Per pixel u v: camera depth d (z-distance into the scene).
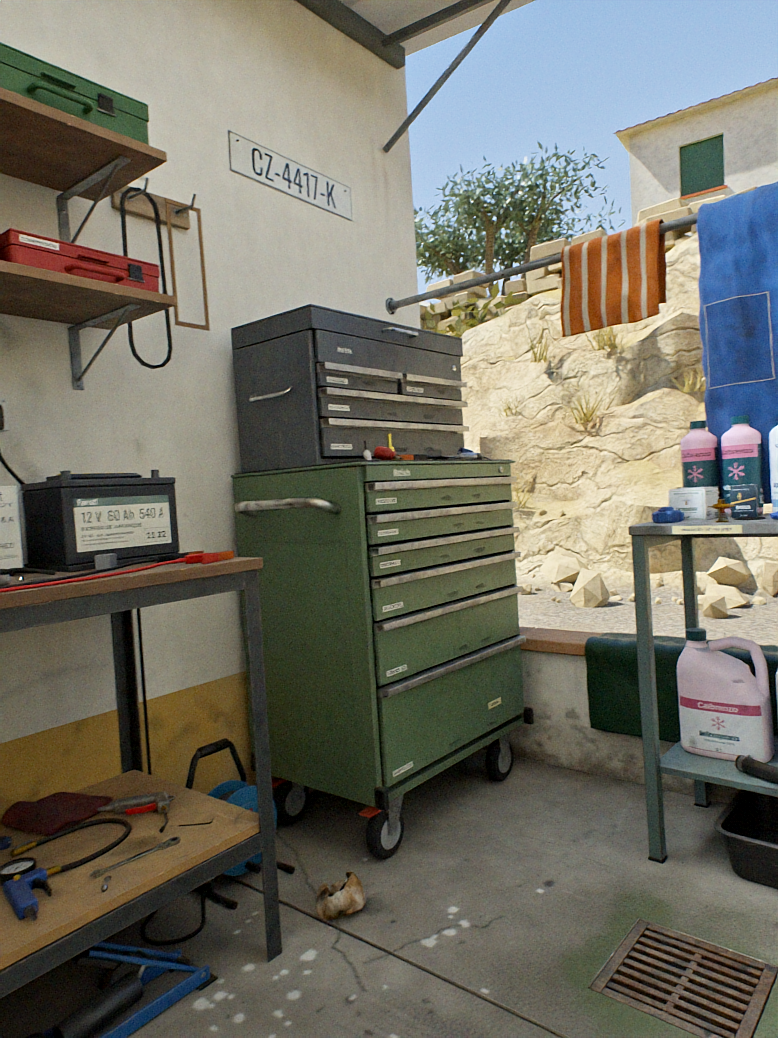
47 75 1.319
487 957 1.374
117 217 1.742
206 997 1.317
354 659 1.692
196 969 1.350
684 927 1.433
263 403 1.867
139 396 1.772
